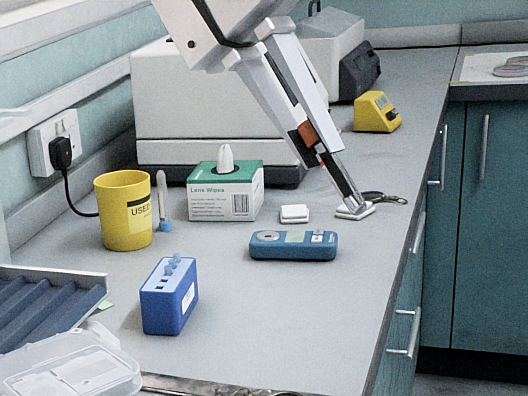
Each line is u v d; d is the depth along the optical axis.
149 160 1.576
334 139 0.590
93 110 1.651
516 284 2.209
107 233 1.312
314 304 1.059
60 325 0.844
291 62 0.594
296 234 1.210
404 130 1.737
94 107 1.654
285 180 1.474
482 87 2.014
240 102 1.451
